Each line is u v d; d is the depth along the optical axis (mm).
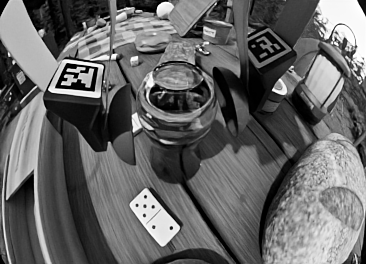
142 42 249
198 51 300
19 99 1041
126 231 94
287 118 194
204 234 99
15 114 1036
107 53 293
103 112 60
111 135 50
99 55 290
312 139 172
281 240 55
